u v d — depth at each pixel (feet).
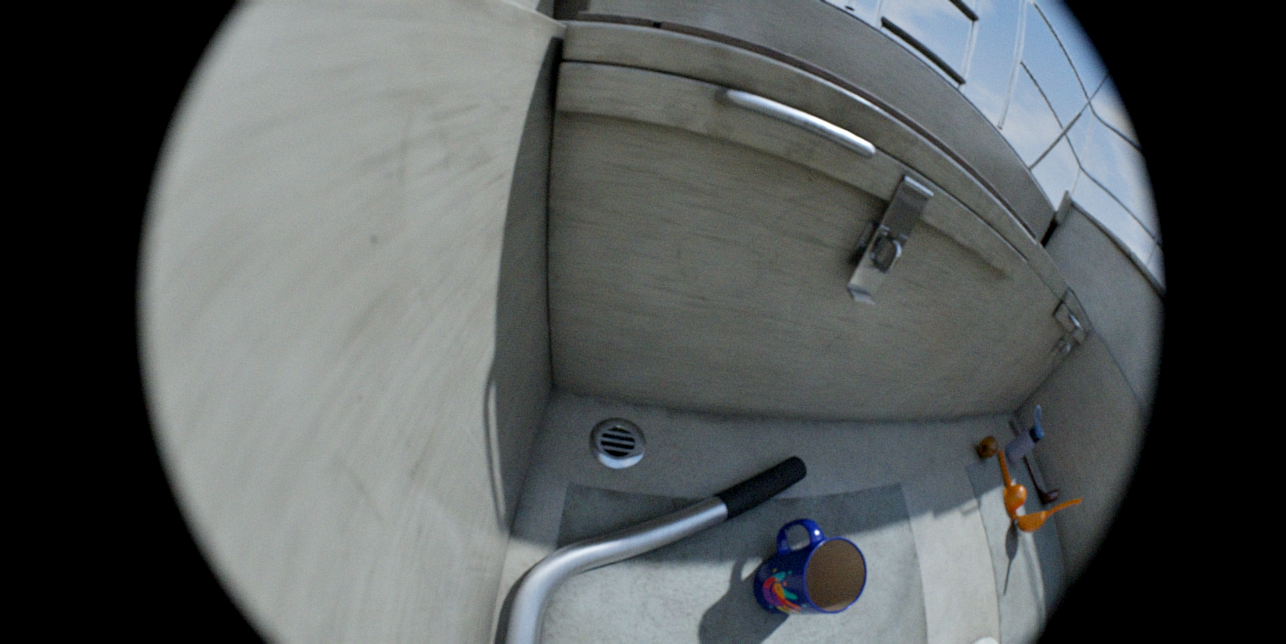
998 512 0.861
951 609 0.482
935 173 0.563
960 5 0.816
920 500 1.051
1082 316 0.727
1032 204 1.411
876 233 0.696
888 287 0.884
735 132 0.598
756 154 0.676
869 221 0.741
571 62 0.518
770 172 0.702
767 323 1.021
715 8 1.195
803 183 0.708
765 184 0.723
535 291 0.865
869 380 1.214
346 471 0.190
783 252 0.844
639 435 1.235
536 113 0.550
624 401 1.365
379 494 0.239
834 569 0.702
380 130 0.191
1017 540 0.621
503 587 0.658
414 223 0.293
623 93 0.559
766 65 0.492
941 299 0.889
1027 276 0.738
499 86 0.375
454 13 0.202
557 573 0.687
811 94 0.517
